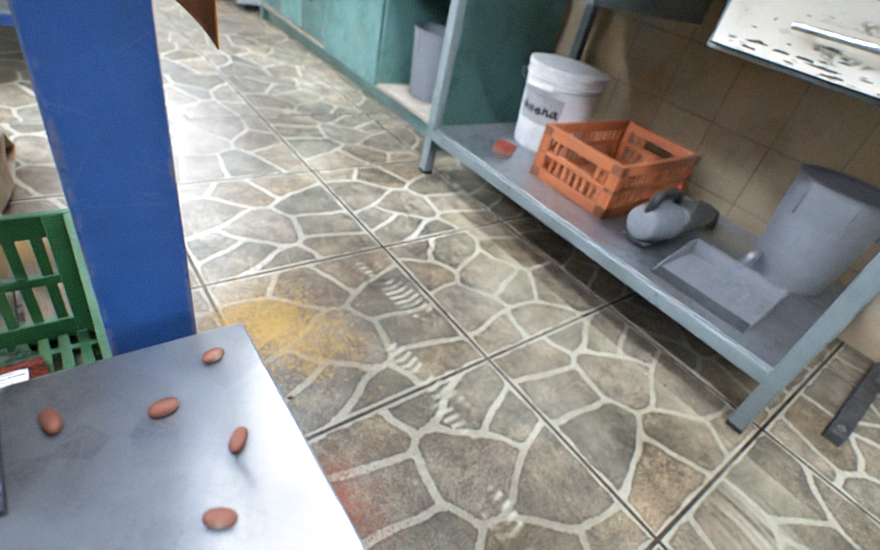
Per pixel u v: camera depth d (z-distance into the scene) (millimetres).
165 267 290
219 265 1092
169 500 215
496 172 1446
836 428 1078
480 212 1580
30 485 208
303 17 2508
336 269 1175
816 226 1156
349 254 1236
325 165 1598
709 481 919
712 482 919
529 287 1300
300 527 219
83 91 216
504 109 1999
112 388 252
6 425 225
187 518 211
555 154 1408
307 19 2479
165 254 285
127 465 223
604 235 1267
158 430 240
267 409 262
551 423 945
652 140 1604
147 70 226
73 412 237
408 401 909
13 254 582
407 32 2049
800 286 1237
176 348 281
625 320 1279
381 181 1597
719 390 1138
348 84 2322
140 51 220
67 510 203
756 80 1463
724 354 1021
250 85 2021
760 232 1551
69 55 206
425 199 1566
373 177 1607
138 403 249
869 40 739
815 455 1039
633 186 1346
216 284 1042
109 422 237
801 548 848
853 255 1169
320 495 232
